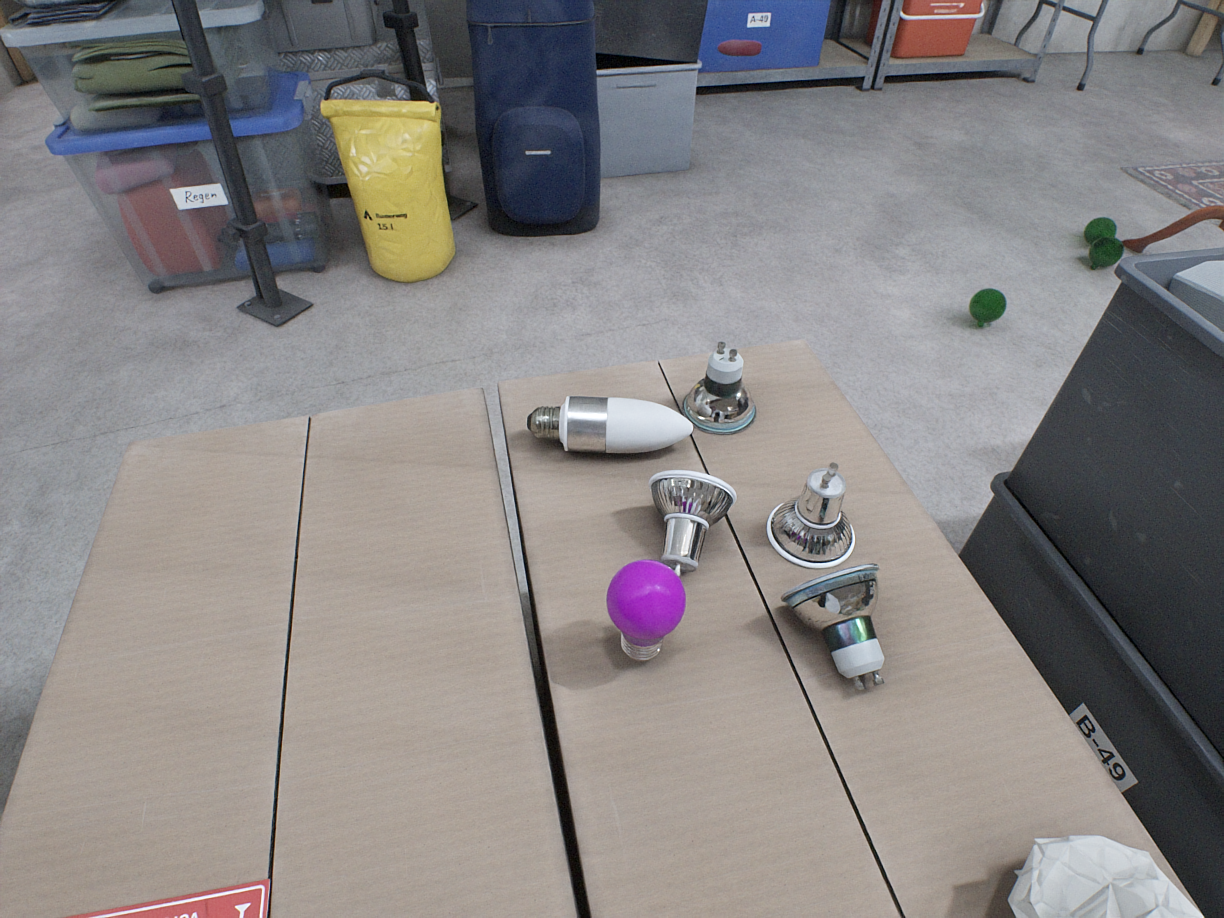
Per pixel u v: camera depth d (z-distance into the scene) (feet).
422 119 4.864
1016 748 1.229
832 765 1.216
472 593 1.464
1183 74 10.114
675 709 1.287
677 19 6.126
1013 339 5.071
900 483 1.694
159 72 4.285
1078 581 2.376
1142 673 2.131
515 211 5.794
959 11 8.792
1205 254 2.072
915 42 8.970
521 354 4.901
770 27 8.311
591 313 5.271
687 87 6.557
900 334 5.101
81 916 1.027
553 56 5.074
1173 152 7.801
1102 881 0.922
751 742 1.244
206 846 1.110
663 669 1.344
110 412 4.455
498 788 1.182
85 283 5.606
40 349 4.953
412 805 1.161
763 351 2.074
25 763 1.194
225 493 1.667
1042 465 2.495
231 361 4.843
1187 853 2.074
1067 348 4.998
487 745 1.235
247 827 1.133
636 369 2.012
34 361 4.850
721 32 8.226
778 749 1.235
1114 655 2.271
